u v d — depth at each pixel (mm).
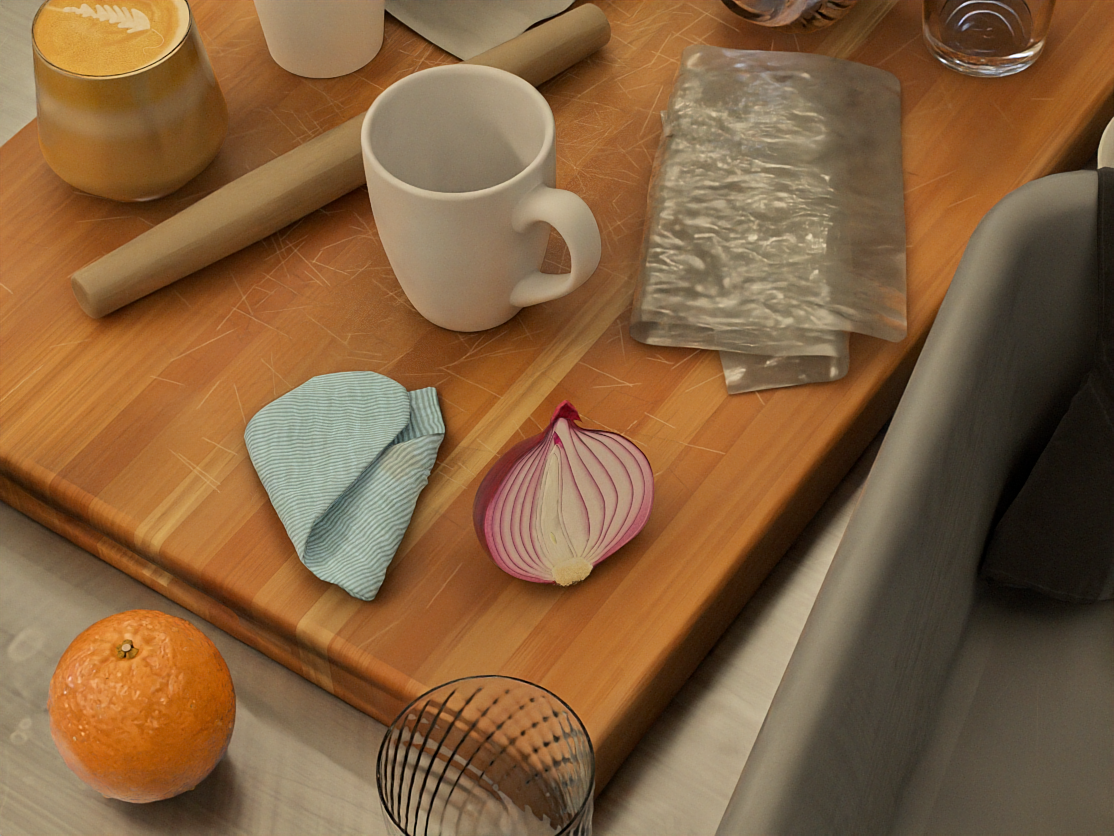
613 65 1242
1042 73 1229
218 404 1106
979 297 960
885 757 951
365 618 1028
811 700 843
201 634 1002
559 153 1202
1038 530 1032
